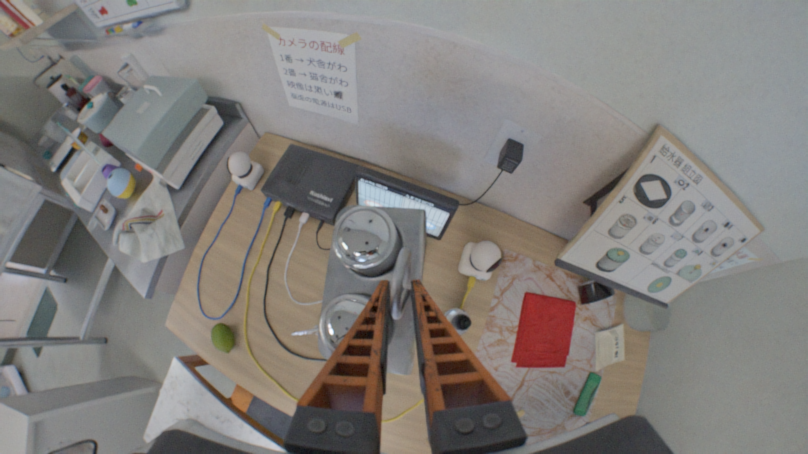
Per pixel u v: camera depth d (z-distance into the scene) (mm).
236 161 506
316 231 544
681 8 107
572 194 464
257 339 463
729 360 284
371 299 114
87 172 440
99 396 479
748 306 284
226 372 420
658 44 153
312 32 324
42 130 556
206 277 496
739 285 328
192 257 508
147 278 413
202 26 323
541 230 619
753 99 114
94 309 802
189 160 506
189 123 507
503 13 223
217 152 560
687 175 238
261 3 275
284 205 575
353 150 624
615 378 473
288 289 511
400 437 414
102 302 976
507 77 307
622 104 248
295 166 573
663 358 512
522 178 491
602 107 269
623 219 338
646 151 253
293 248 545
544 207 546
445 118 428
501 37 254
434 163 561
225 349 408
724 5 79
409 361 169
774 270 238
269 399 414
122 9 247
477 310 534
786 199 149
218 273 504
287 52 374
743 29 80
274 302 499
